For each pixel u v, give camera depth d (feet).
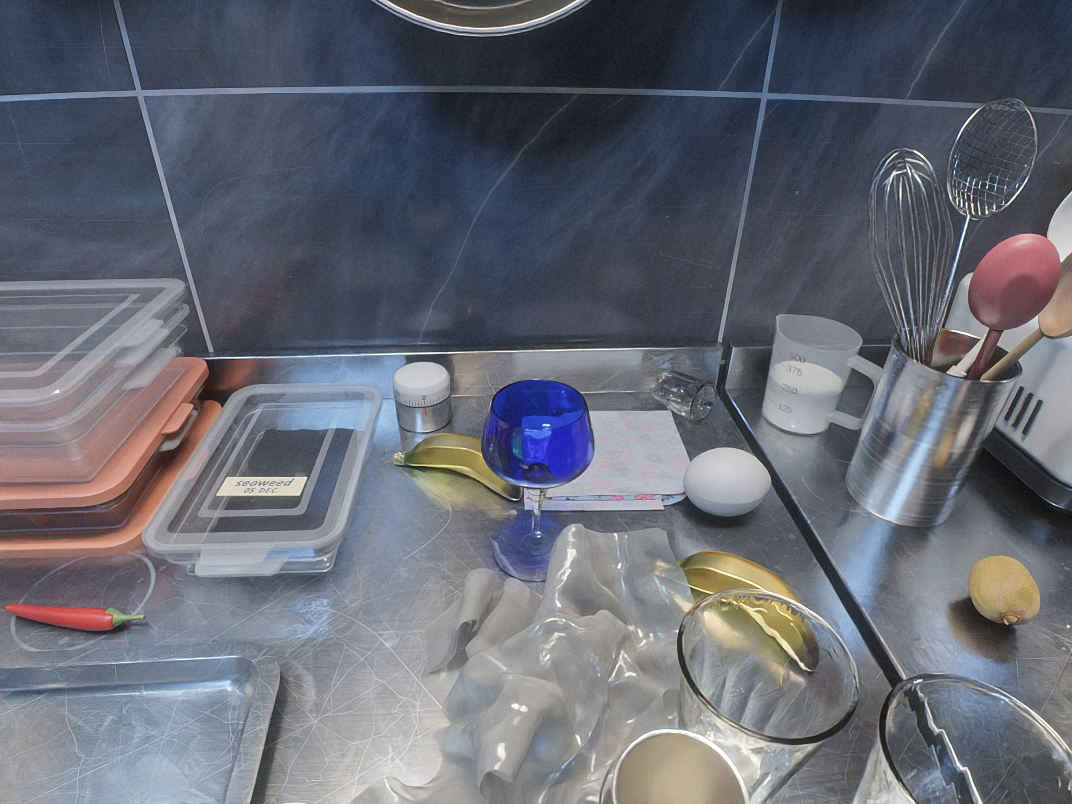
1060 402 1.792
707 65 1.913
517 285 2.261
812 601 1.590
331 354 2.282
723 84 1.947
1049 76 1.997
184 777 1.174
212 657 1.332
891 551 1.745
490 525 1.813
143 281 2.132
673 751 0.951
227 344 2.288
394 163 1.997
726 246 2.244
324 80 1.848
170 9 1.709
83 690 1.314
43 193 1.942
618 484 1.961
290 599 1.564
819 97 1.991
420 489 1.943
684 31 1.856
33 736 1.223
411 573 1.649
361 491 1.928
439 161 2.006
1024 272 1.310
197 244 2.080
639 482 1.972
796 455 2.132
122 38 1.736
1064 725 1.290
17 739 1.216
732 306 2.378
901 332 1.688
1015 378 1.564
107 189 1.956
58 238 2.024
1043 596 1.603
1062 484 1.832
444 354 2.314
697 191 2.127
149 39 1.744
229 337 2.274
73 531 1.700
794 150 2.076
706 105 1.977
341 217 2.075
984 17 1.887
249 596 1.567
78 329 2.204
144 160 1.921
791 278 2.334
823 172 2.124
